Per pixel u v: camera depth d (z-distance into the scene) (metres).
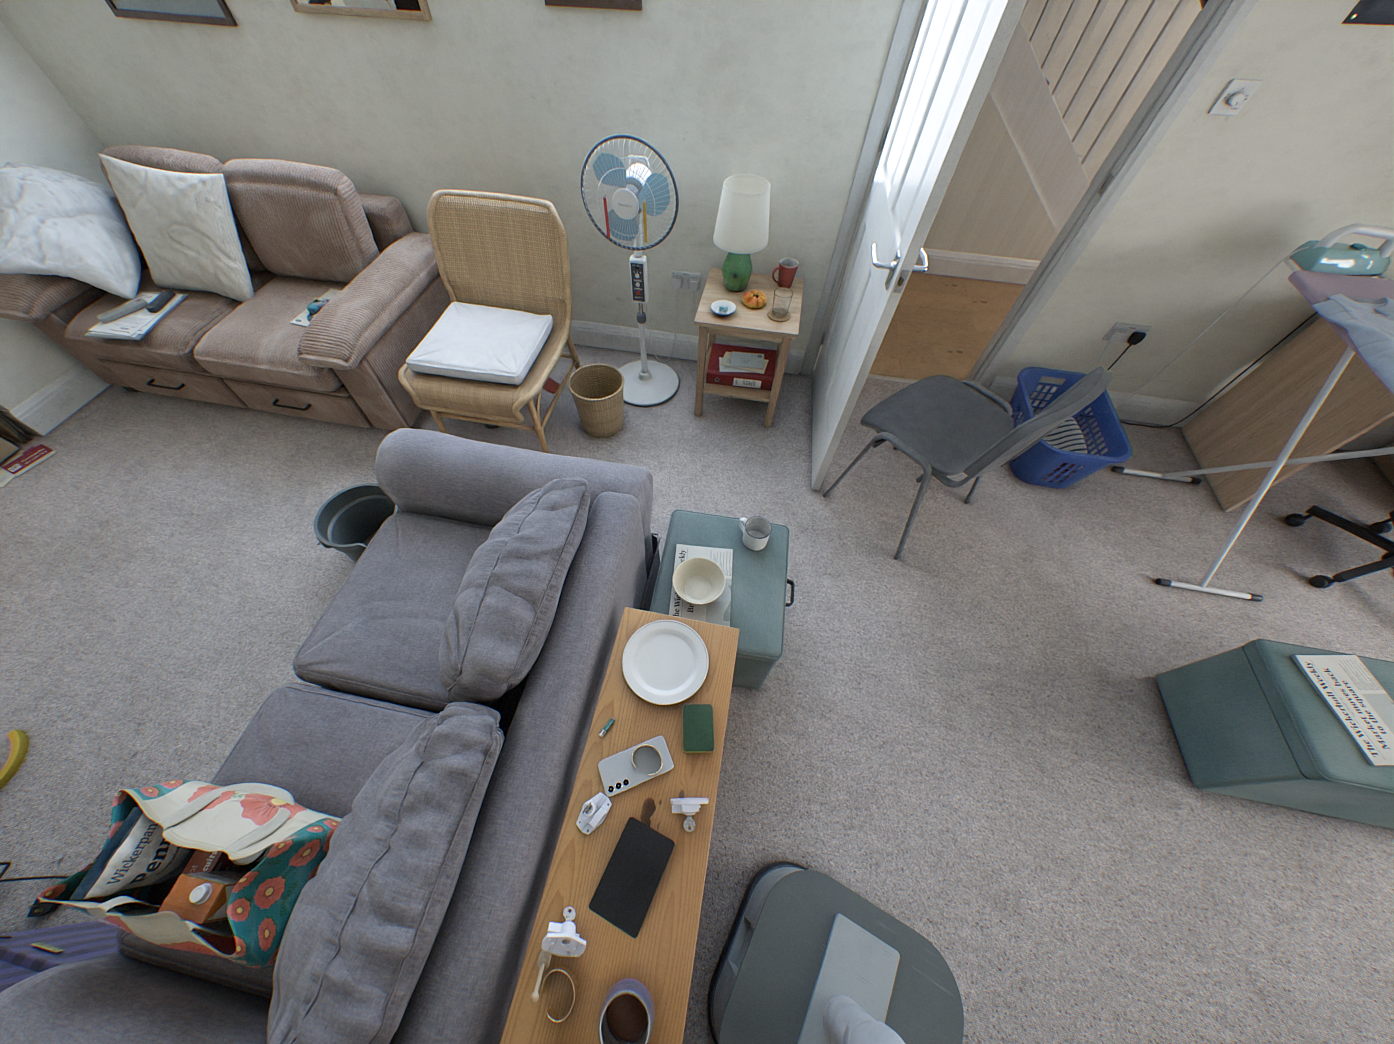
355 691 1.312
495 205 1.961
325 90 1.991
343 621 1.371
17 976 0.979
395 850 0.793
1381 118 1.486
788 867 1.343
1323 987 1.284
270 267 2.257
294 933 0.794
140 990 0.891
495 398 1.958
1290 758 1.293
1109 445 2.099
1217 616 1.879
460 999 0.746
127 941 0.993
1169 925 1.352
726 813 1.491
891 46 1.556
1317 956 1.319
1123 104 2.451
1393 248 1.590
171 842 0.913
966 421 1.796
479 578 1.097
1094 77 3.005
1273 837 1.472
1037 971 1.295
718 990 1.182
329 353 1.871
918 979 1.062
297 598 1.877
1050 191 2.794
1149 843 1.460
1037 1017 1.245
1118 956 1.314
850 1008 0.959
